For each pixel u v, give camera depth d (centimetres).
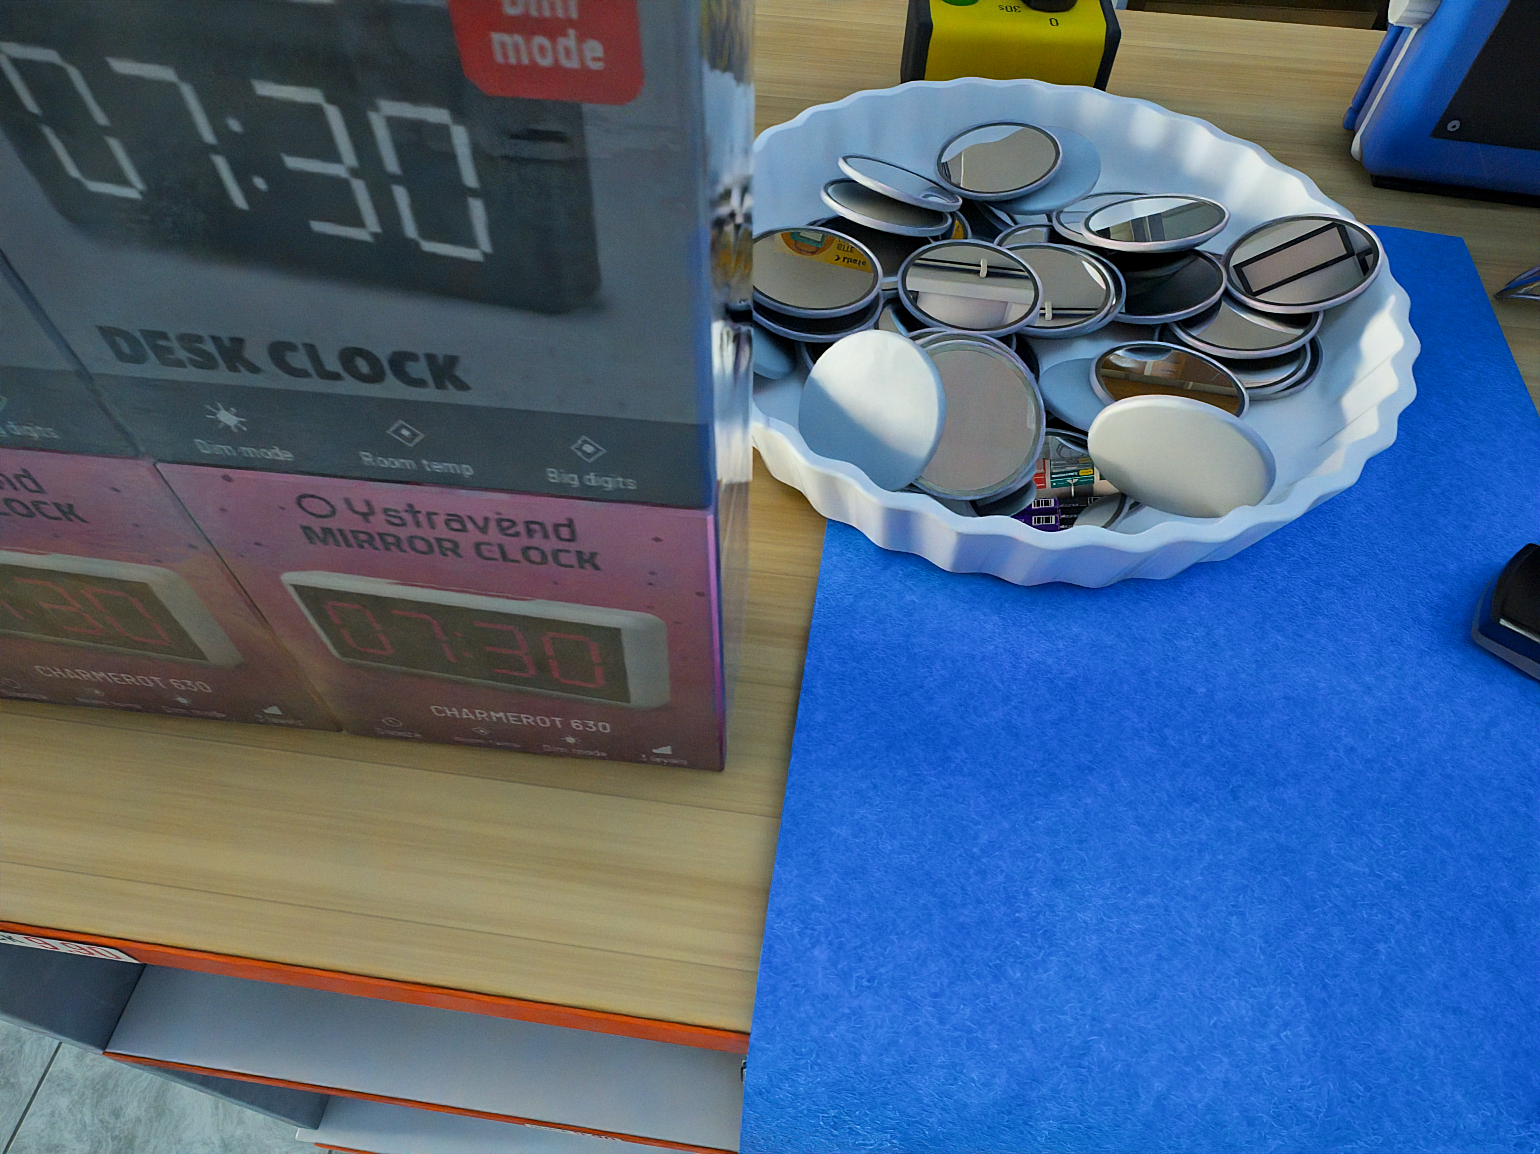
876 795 29.6
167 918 27.6
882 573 34.4
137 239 16.0
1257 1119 25.1
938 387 32.5
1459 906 27.8
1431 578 34.7
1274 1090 25.2
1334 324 39.6
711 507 20.4
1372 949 26.9
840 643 32.6
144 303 17.1
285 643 26.5
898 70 54.9
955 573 34.5
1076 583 33.7
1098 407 35.8
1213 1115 25.2
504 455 19.4
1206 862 28.4
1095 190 46.7
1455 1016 26.0
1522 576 32.8
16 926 27.7
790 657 32.9
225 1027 62.6
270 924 27.6
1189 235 38.9
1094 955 26.7
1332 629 33.3
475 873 28.5
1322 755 30.6
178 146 14.5
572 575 22.5
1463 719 31.5
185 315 17.3
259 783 30.0
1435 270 44.6
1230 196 44.0
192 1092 107.0
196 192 15.2
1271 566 34.9
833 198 41.1
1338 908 27.6
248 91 13.7
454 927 27.6
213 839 28.9
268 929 27.5
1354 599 34.0
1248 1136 25.2
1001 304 38.5
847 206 40.6
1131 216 41.4
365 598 24.2
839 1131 26.5
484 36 12.8
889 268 40.2
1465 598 34.2
